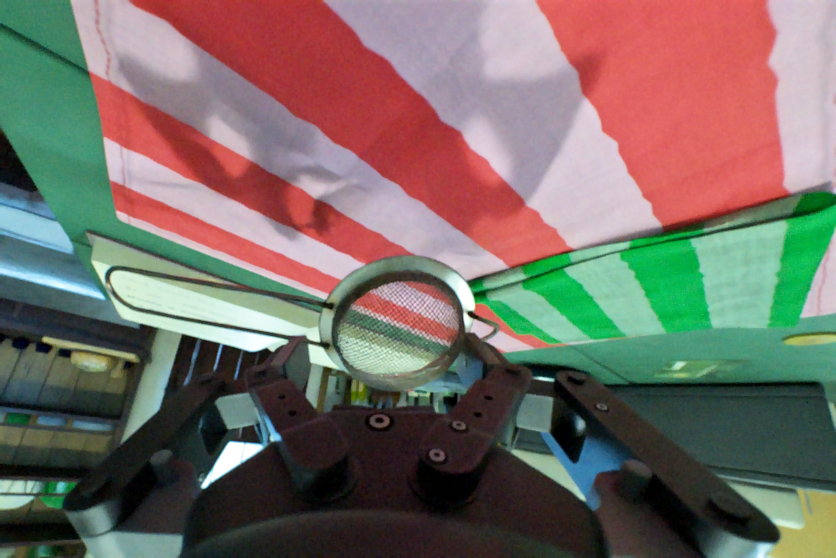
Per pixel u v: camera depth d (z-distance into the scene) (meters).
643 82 0.077
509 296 0.194
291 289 0.259
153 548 0.061
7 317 1.204
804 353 0.226
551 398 0.094
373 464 0.067
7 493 1.269
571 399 0.087
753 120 0.081
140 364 1.619
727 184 0.101
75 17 0.081
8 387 1.466
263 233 0.178
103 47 0.088
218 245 0.200
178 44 0.085
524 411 0.099
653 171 0.101
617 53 0.072
